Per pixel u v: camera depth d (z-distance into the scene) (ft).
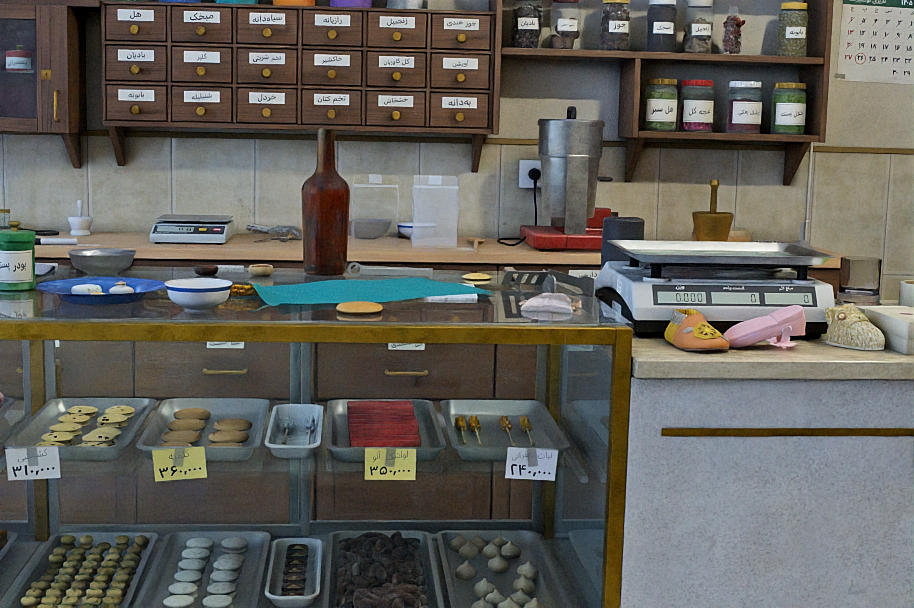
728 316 6.552
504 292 7.007
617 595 6.229
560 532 7.703
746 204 12.948
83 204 12.374
